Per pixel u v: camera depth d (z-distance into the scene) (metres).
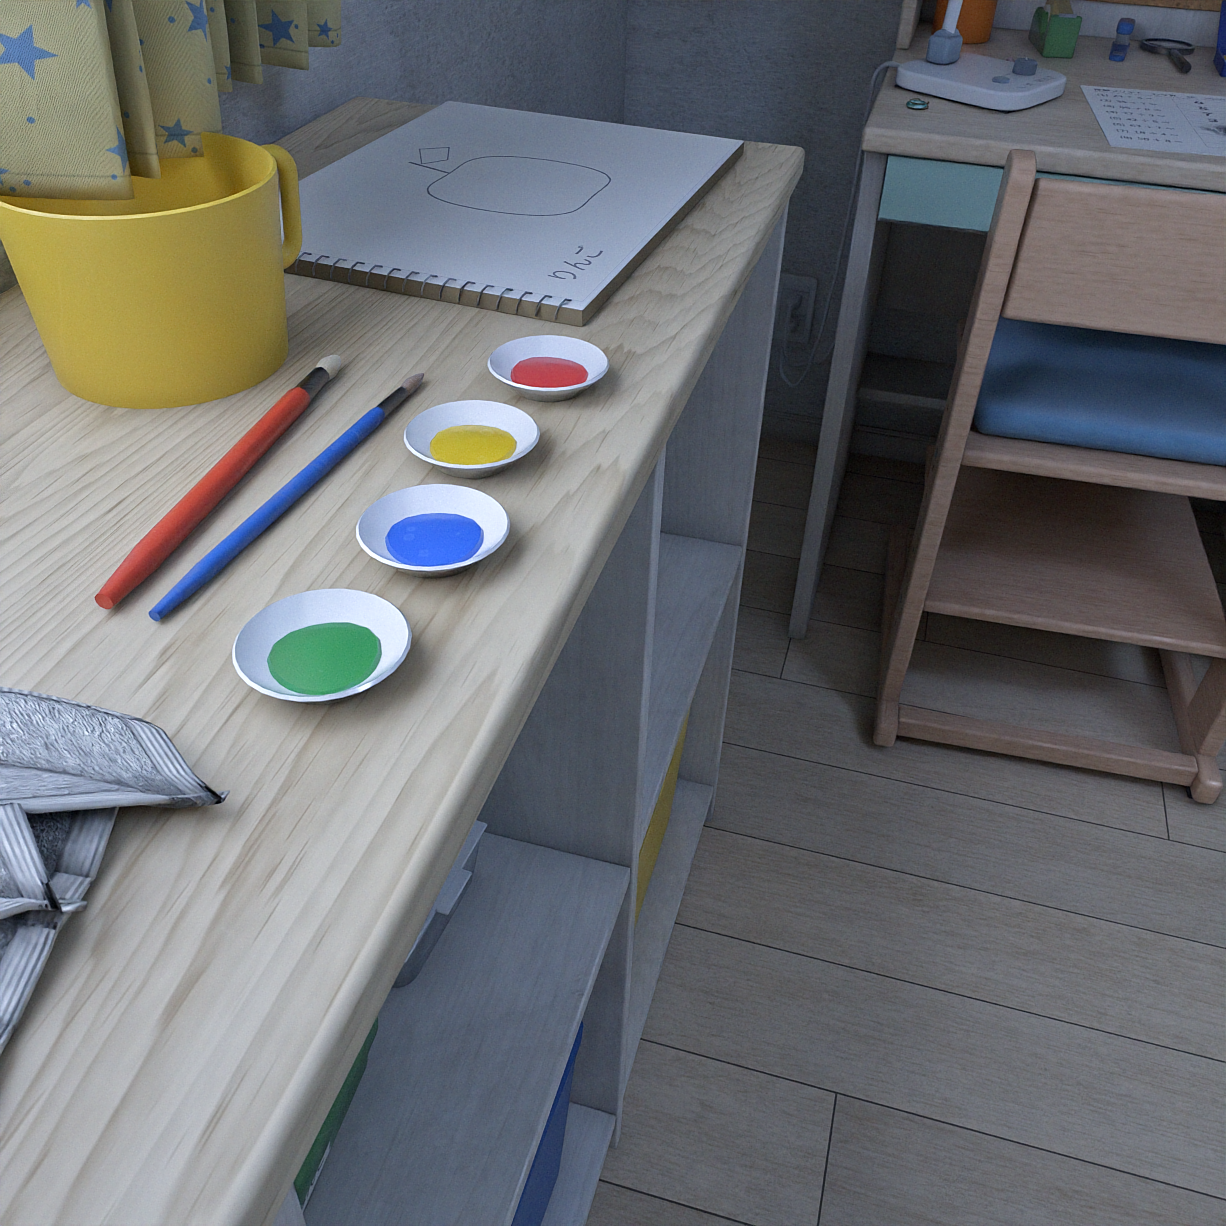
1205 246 1.073
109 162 0.522
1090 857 1.385
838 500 2.000
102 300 0.516
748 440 1.079
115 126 0.515
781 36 1.754
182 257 0.513
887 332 1.984
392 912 0.330
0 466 0.510
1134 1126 1.120
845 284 1.360
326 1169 0.651
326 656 0.404
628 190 0.796
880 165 1.270
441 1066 0.702
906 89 1.359
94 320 0.523
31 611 0.431
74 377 0.553
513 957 0.765
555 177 0.813
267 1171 0.273
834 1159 1.085
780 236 0.956
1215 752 1.448
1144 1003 1.229
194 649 0.417
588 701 0.740
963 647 1.692
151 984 0.308
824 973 1.246
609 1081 1.014
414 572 0.444
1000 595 1.448
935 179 1.245
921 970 1.252
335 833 0.351
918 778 1.480
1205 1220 1.052
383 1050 0.710
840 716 1.567
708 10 1.760
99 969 0.311
